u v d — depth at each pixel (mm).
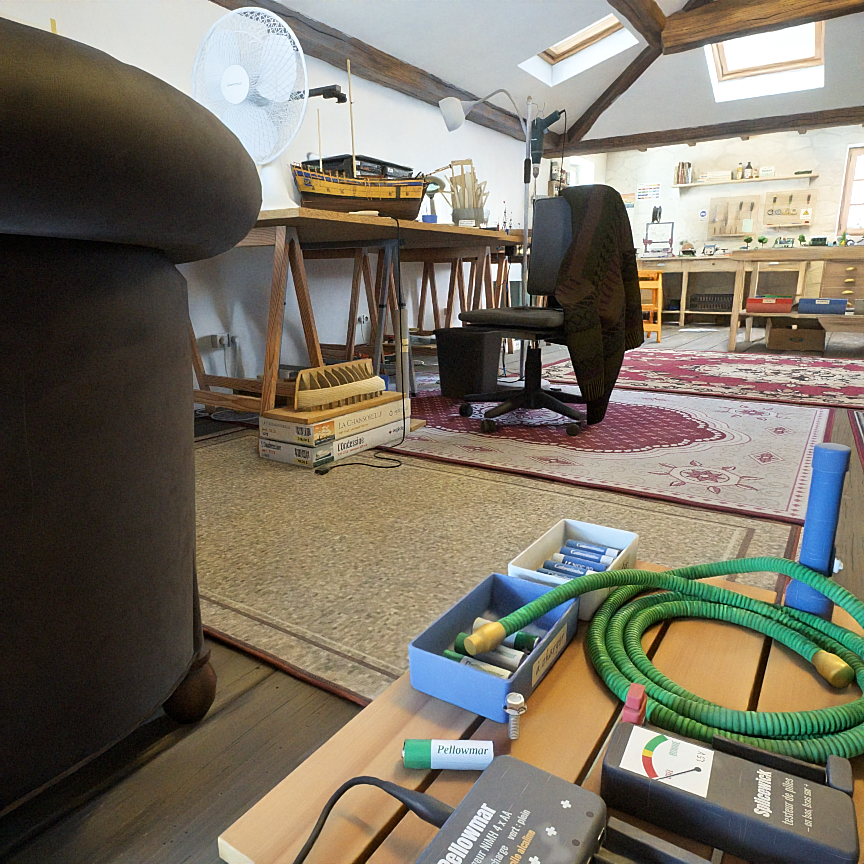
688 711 371
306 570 1280
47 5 2392
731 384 3435
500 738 369
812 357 4539
